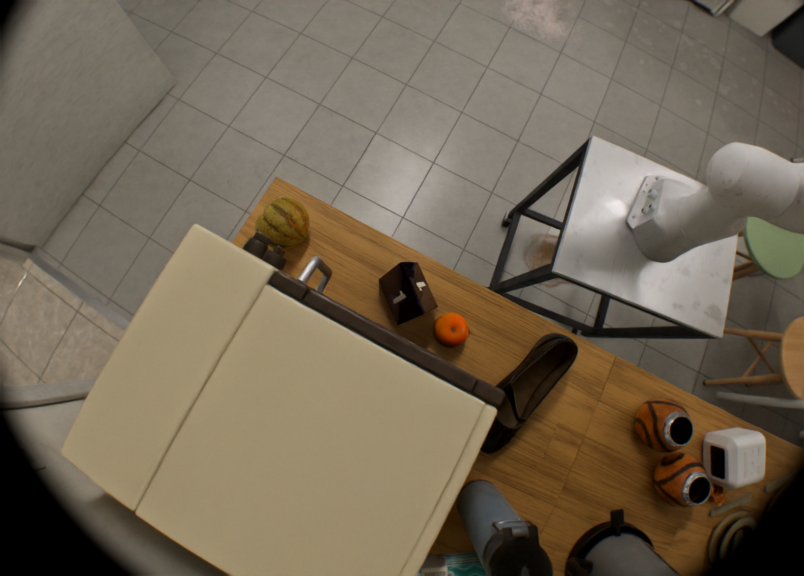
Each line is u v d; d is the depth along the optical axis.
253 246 0.557
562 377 0.738
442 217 1.745
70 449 0.409
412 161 1.805
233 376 0.454
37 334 1.457
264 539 0.408
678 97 2.040
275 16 1.957
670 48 2.131
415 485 0.439
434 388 0.470
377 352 0.476
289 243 0.706
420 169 1.797
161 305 0.467
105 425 0.423
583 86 1.997
